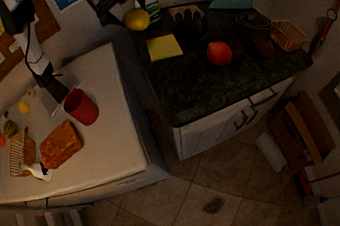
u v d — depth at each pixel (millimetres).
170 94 384
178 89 390
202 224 929
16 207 436
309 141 732
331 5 285
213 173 1114
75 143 356
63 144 349
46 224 626
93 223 949
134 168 367
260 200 953
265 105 764
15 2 112
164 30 523
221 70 410
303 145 817
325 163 719
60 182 348
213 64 422
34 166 302
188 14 470
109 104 459
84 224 937
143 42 496
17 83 526
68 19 465
